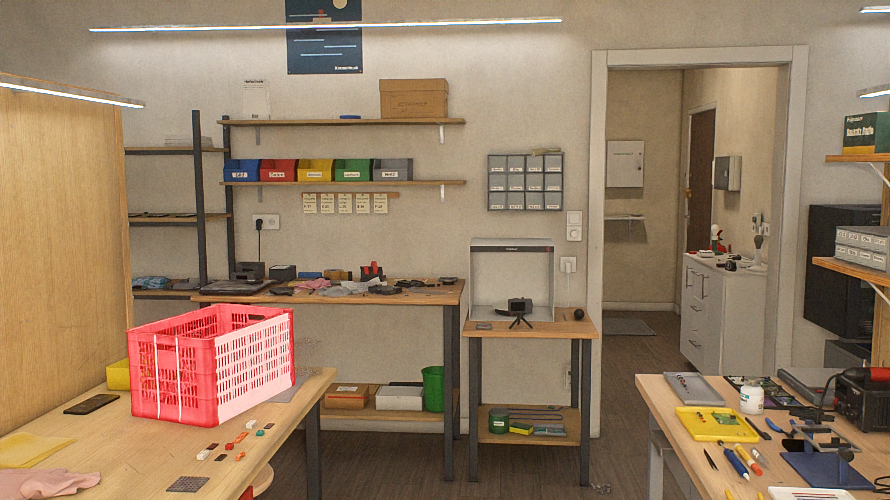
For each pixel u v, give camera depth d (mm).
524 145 3799
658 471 2189
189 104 3938
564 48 3720
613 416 4280
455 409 3572
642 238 7293
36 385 1883
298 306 4021
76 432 1765
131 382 1861
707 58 3647
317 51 3838
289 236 3976
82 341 2082
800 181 3679
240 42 3871
